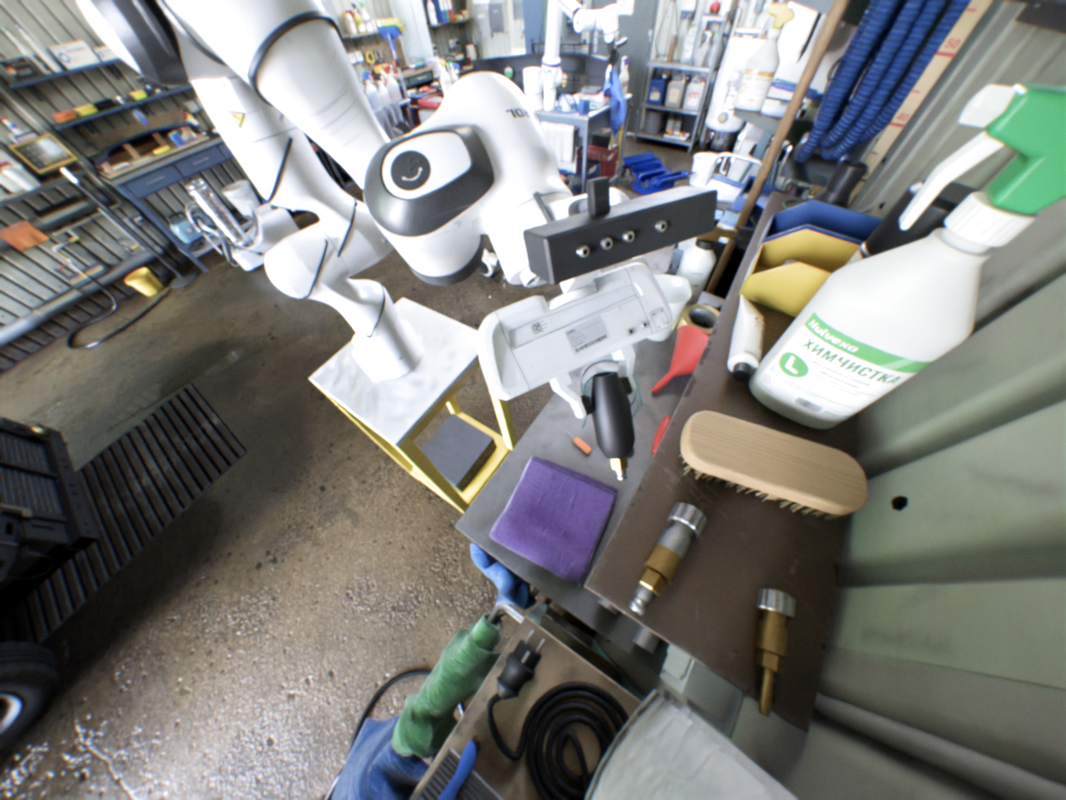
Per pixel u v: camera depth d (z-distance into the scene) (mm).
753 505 284
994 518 160
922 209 172
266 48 220
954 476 196
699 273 776
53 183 2009
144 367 2164
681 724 194
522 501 618
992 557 160
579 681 386
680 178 2858
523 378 275
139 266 2674
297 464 1638
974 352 222
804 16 1576
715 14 2663
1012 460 164
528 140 240
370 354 756
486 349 262
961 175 329
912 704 153
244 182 3036
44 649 1067
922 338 202
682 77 3198
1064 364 160
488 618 476
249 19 209
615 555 271
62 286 2398
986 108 131
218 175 2942
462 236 279
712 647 227
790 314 414
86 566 1376
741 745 249
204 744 1009
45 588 1325
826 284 240
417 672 1109
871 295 208
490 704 363
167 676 1127
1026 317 191
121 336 2407
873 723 169
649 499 295
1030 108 121
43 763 977
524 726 361
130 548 1449
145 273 2605
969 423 211
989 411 198
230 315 2421
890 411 289
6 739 971
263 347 2169
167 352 2235
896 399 288
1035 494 146
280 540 1420
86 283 2441
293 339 2188
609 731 353
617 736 242
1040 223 207
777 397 319
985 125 139
